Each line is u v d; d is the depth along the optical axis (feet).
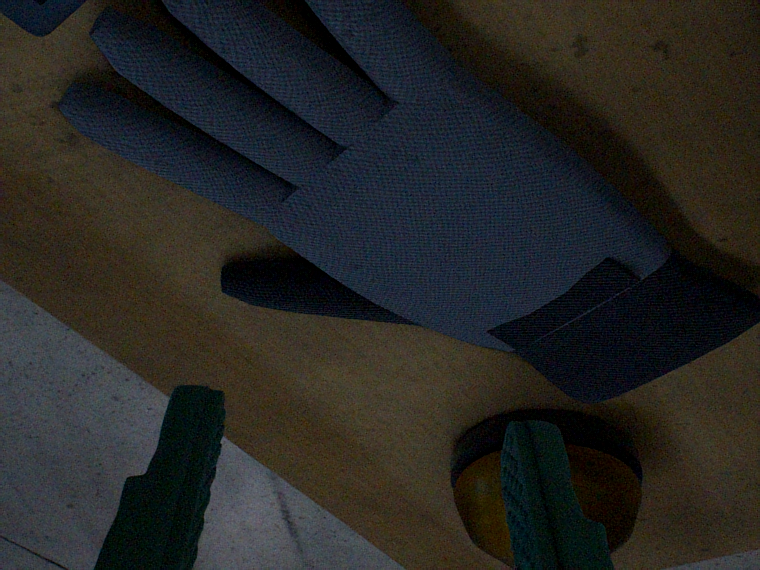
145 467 7.828
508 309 1.264
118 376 6.971
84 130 1.122
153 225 1.283
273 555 8.809
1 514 8.421
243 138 1.095
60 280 1.369
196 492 0.677
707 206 1.219
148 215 1.270
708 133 1.138
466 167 1.091
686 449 1.602
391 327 1.413
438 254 1.186
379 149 1.090
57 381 7.039
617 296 1.265
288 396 1.546
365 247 1.191
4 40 1.089
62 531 8.607
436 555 1.900
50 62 1.107
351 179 1.122
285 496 8.075
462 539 1.851
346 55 1.080
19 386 7.098
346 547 8.653
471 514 1.542
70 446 7.643
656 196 1.210
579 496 1.477
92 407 7.257
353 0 0.970
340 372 1.496
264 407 1.570
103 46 1.044
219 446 0.787
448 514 1.788
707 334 1.311
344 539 8.553
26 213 1.278
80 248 1.321
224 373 1.509
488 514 1.519
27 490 8.131
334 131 1.082
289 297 1.300
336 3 0.972
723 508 1.724
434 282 1.226
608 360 1.361
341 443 1.636
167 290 1.375
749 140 1.144
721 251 1.274
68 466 7.851
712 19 1.033
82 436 7.538
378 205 1.140
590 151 1.163
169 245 1.309
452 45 1.065
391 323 1.407
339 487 1.737
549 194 1.119
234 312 1.403
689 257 1.284
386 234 1.170
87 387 7.079
